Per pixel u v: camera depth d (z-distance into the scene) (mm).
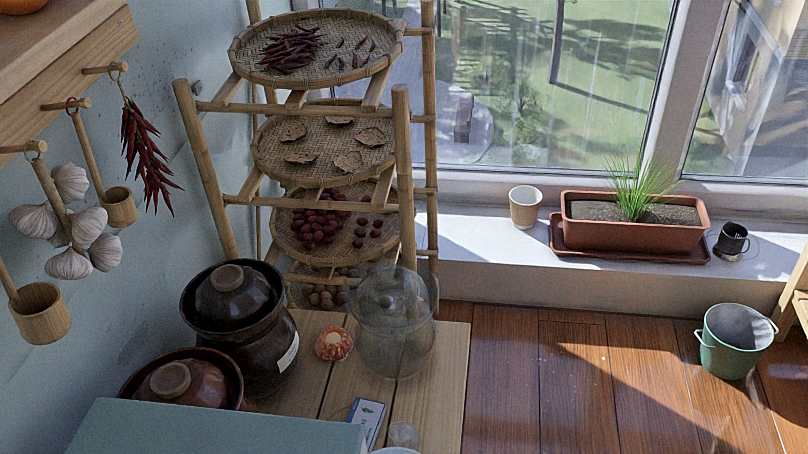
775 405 1714
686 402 1735
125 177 1047
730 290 1861
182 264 1257
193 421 733
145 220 1115
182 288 1263
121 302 1057
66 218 798
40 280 865
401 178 1193
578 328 1951
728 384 1772
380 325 1395
